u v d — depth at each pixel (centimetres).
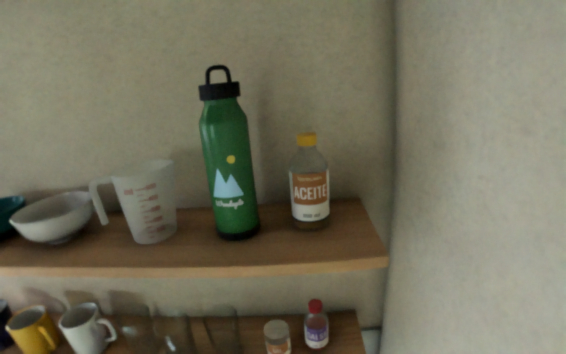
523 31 19.5
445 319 35.3
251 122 52.1
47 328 55.2
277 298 65.3
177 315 67.4
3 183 55.6
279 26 46.7
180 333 62.0
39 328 52.6
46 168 54.5
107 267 38.6
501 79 22.7
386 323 64.2
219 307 66.3
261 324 64.2
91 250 43.0
